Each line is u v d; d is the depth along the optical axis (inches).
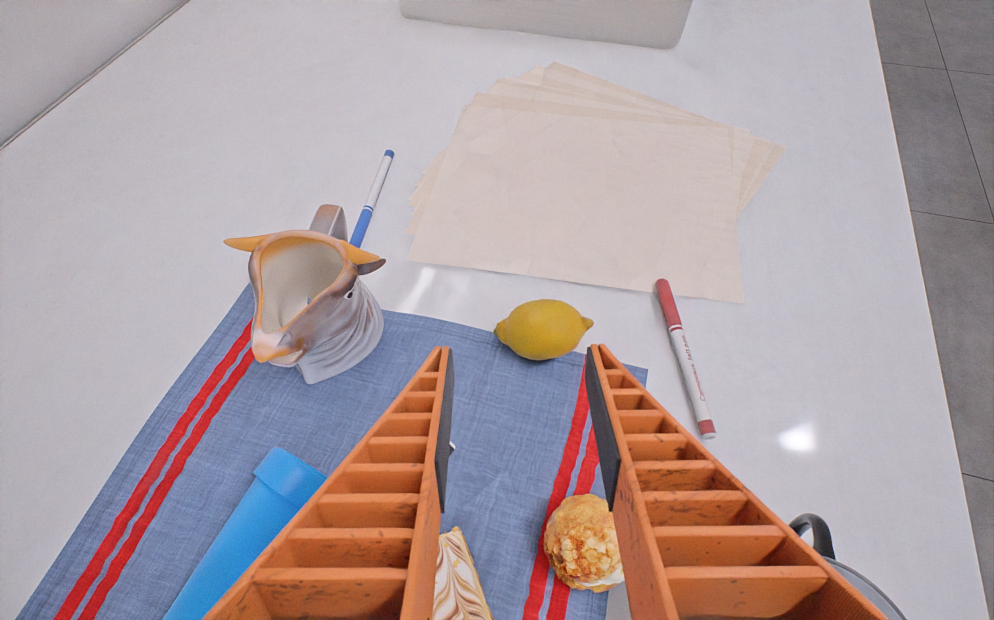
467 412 15.92
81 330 18.37
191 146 24.07
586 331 16.02
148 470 15.32
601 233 19.68
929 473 14.34
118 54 28.83
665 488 4.65
